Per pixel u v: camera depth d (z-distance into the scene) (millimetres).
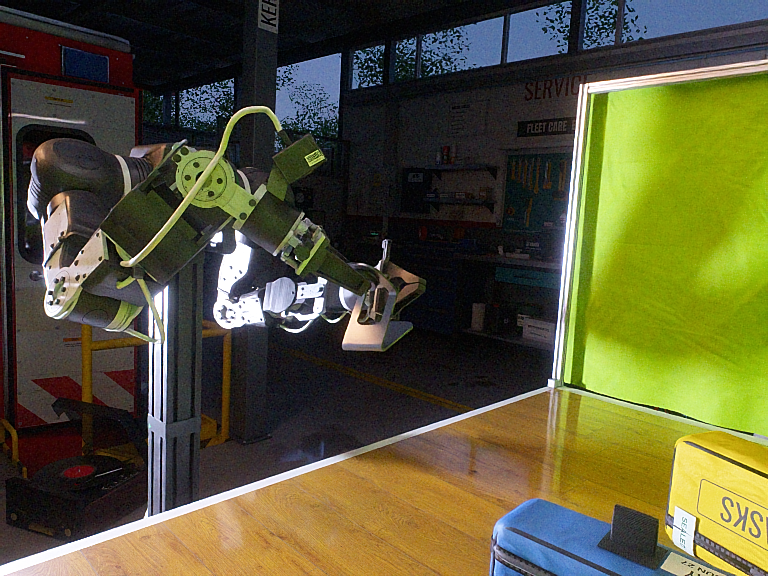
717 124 1057
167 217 585
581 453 891
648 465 860
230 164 570
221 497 695
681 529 565
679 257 1118
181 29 7032
